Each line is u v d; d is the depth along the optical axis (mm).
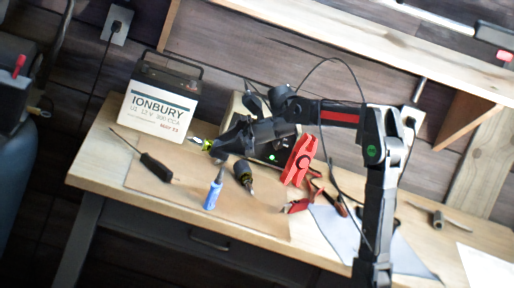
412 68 2081
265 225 1991
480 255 2290
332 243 2034
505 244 2427
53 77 2473
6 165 2112
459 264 2191
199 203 1976
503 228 2536
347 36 2116
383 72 2476
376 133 1718
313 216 2133
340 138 2527
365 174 2555
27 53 2148
